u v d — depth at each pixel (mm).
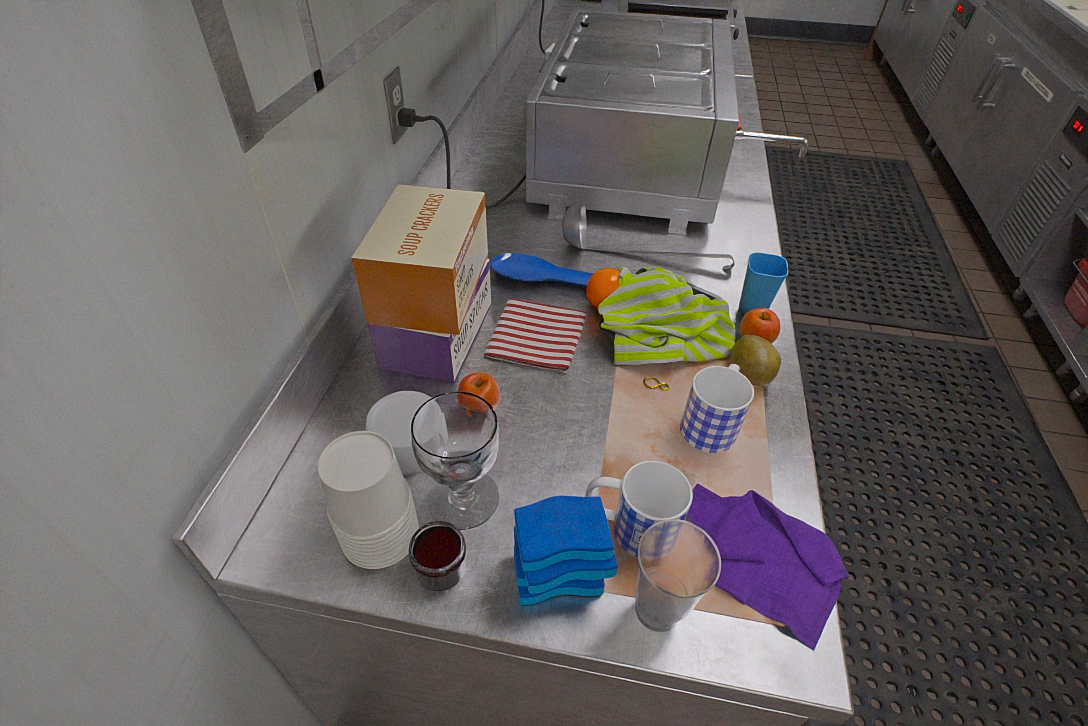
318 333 886
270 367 832
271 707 980
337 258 977
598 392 946
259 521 780
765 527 773
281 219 806
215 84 647
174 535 656
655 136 1149
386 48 1041
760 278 1007
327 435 879
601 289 1037
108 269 548
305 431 884
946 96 3220
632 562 747
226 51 651
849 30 4722
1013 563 1710
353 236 1022
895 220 2964
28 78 453
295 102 672
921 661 1521
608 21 1495
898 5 4070
